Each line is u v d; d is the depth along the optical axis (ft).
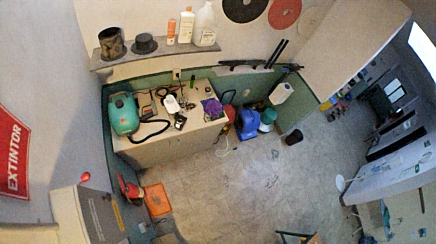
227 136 7.685
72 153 1.440
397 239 3.581
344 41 3.852
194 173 6.413
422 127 4.769
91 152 2.070
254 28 3.955
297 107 6.973
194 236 5.148
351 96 13.803
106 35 2.227
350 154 9.952
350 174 8.913
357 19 3.009
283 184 7.193
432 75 2.136
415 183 2.879
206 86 5.111
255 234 5.695
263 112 7.887
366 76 11.420
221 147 7.320
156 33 2.997
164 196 5.621
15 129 0.506
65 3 1.126
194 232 5.230
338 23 3.742
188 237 5.073
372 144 11.634
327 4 3.496
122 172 3.677
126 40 2.771
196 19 2.703
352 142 10.814
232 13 3.149
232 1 2.829
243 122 6.971
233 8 3.020
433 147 2.536
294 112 7.228
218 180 6.529
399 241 3.370
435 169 1.840
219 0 2.796
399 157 4.829
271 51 5.248
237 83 6.450
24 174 0.526
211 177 6.517
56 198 0.777
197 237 5.155
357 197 6.305
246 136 7.497
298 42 5.215
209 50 3.201
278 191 6.946
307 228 6.263
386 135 10.209
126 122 3.148
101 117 3.056
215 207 5.933
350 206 7.545
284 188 7.098
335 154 9.340
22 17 0.384
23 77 0.605
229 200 6.215
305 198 7.095
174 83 4.833
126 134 3.377
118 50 2.377
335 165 8.839
